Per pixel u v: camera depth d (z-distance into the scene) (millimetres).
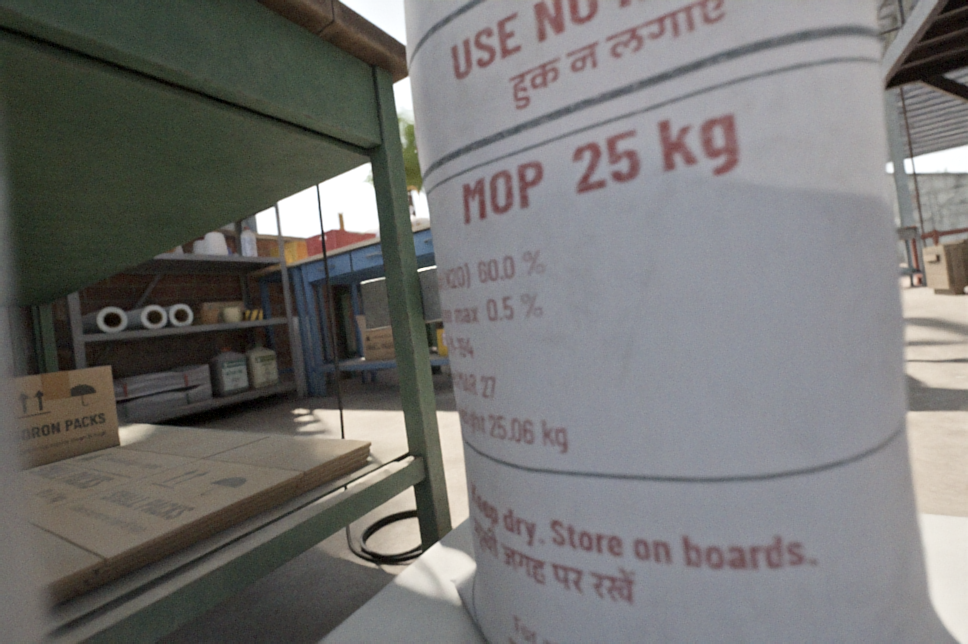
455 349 348
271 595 684
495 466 303
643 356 247
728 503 223
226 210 871
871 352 221
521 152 297
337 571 733
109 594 373
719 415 227
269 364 2828
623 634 248
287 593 685
